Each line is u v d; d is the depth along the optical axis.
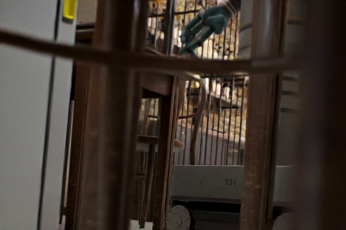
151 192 5.409
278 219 2.084
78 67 2.379
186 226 2.357
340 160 0.227
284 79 2.378
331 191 0.224
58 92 1.405
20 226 1.352
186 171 2.372
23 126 1.357
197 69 0.696
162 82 2.817
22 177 1.355
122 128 0.724
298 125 0.236
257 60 0.673
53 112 1.398
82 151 2.346
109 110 0.717
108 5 0.710
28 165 1.363
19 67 1.352
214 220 2.256
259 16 1.311
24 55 1.359
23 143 1.357
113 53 0.692
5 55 1.334
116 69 0.709
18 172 1.350
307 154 0.230
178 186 2.392
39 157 1.378
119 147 0.727
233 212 2.258
